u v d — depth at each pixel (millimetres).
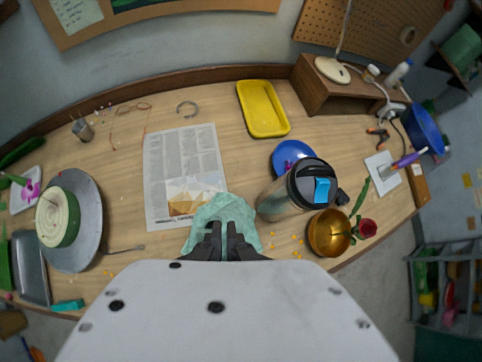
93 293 285
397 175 510
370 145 540
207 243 108
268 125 496
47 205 243
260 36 401
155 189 399
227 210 239
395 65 510
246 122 478
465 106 577
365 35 374
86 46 249
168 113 475
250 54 463
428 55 418
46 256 235
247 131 483
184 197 402
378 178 488
